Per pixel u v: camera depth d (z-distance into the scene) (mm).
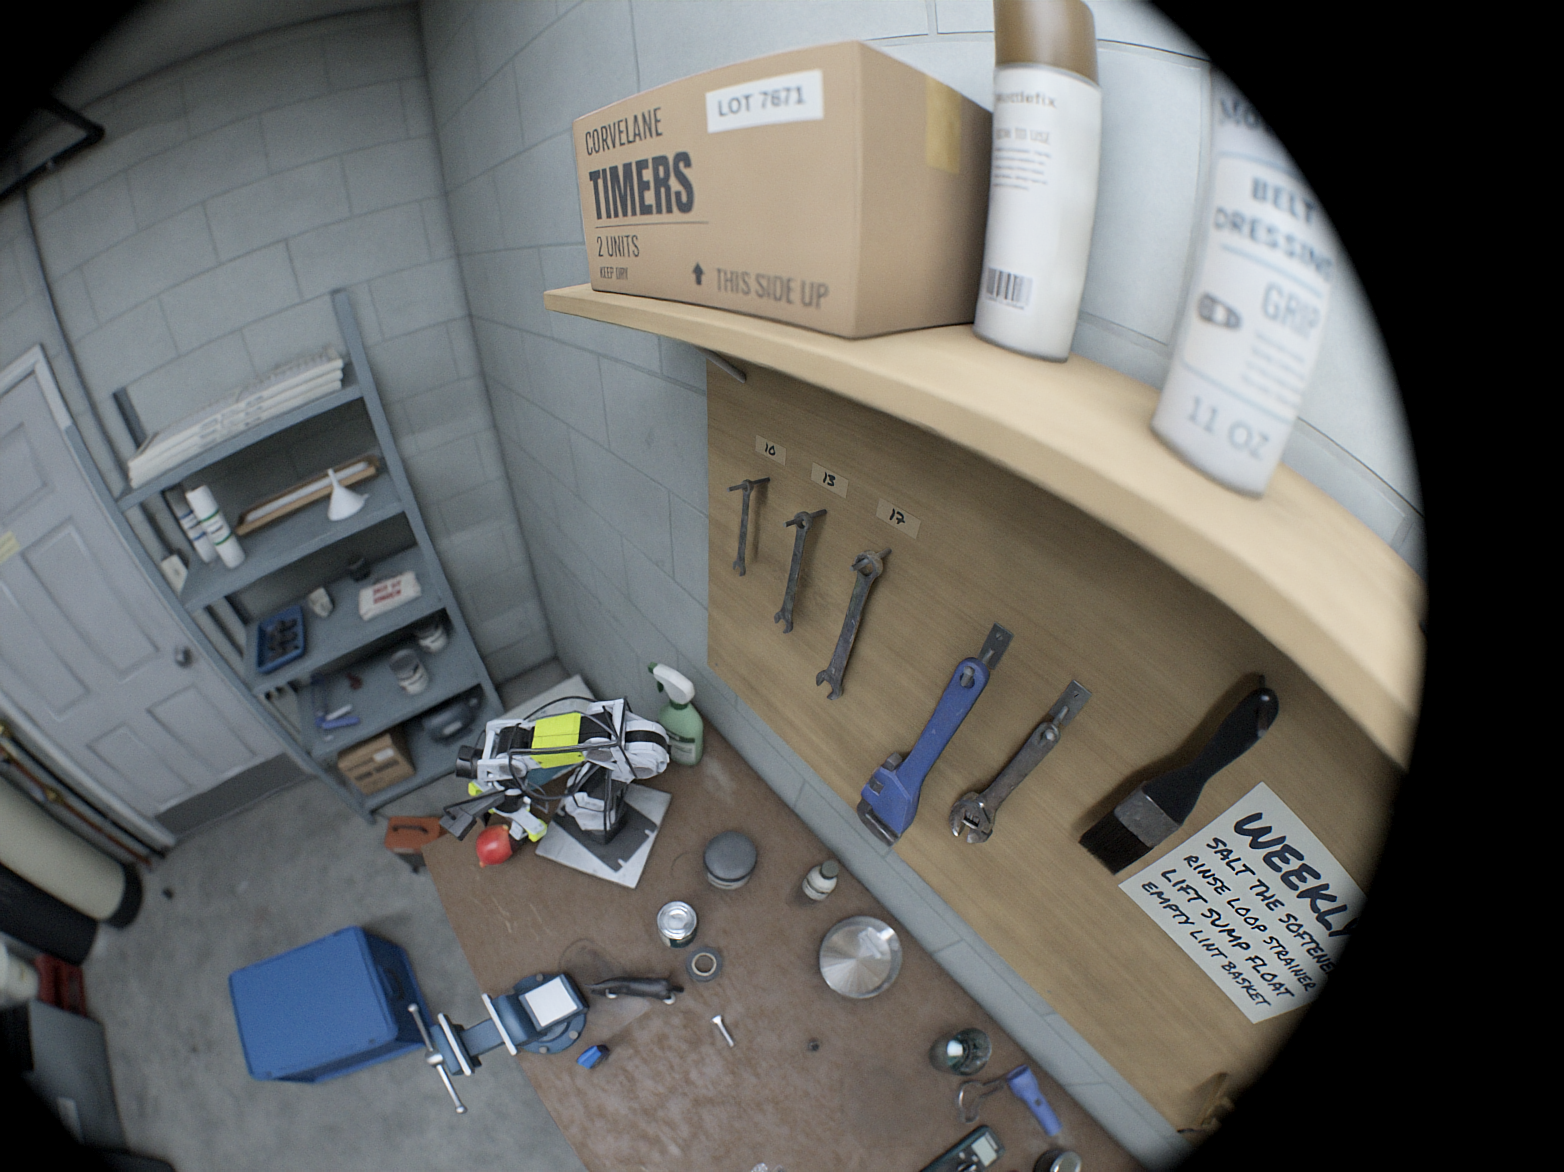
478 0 538
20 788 1059
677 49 361
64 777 1212
